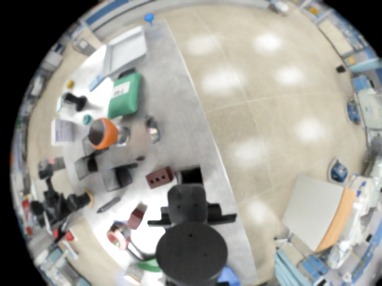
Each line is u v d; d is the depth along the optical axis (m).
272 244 1.634
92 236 1.274
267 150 1.372
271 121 1.325
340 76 1.345
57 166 0.729
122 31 0.769
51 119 0.795
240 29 1.045
